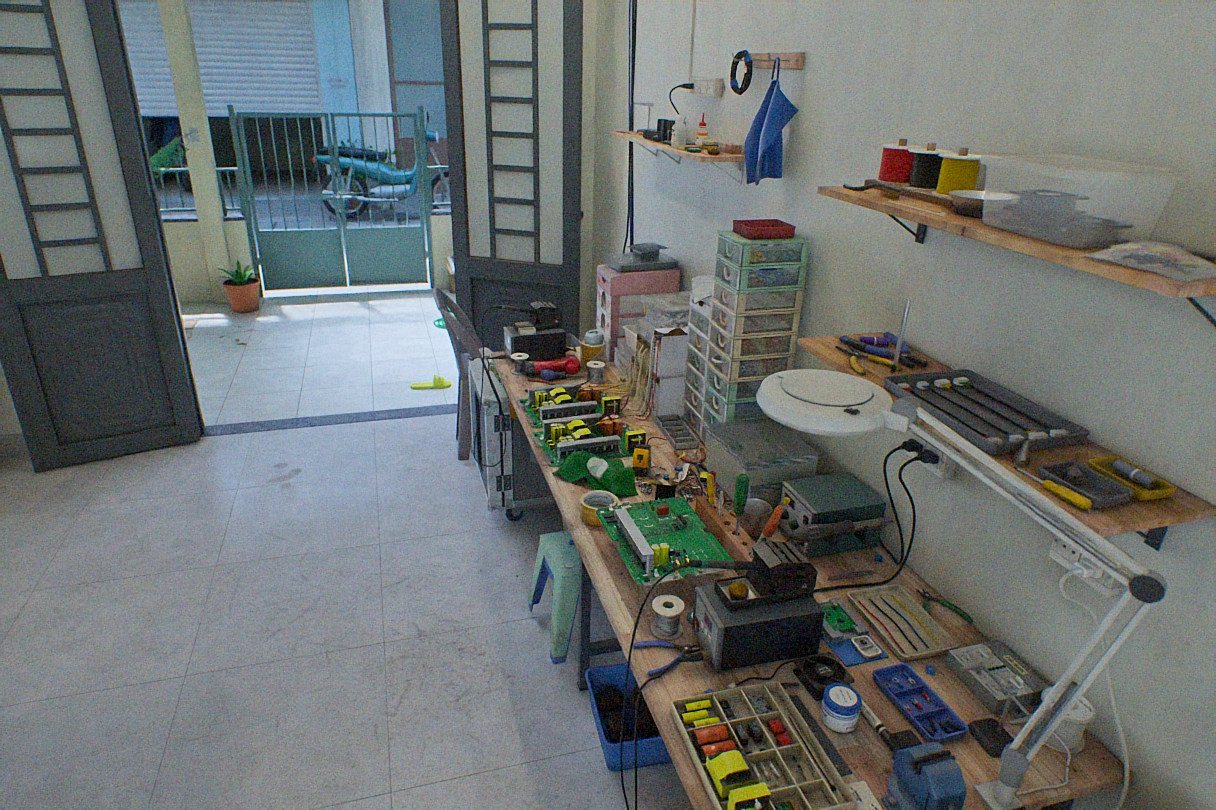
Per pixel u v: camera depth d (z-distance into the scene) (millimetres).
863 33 1748
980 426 1308
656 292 2864
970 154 1408
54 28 3022
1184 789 1175
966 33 1454
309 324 5616
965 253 1508
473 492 3481
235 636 2580
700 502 1874
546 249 3720
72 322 3410
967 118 1471
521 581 2892
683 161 2812
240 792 2034
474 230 3797
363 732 2225
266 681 2397
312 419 4132
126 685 2368
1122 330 1203
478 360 3387
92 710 2275
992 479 1056
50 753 2132
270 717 2267
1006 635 1498
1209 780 1136
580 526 1875
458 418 3965
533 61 3383
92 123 3204
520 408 2508
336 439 3932
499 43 3416
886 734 1289
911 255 1661
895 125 1672
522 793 2052
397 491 3473
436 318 5822
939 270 1583
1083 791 1224
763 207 2269
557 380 2738
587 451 2192
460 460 3757
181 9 5229
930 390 1435
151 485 3468
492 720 2277
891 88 1674
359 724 2251
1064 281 1297
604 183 3783
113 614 2665
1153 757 1220
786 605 1448
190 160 5595
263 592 2795
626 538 1687
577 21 3255
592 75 3763
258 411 4218
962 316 1532
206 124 5591
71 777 2063
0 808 1973
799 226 2087
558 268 3708
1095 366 1255
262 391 4472
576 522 1891
